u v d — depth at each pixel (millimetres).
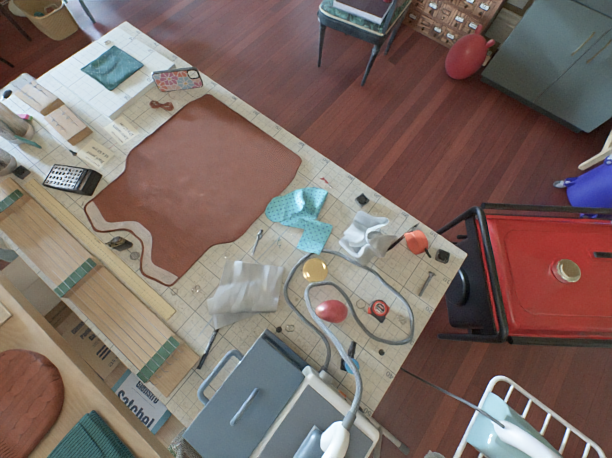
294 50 2174
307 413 524
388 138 1920
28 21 2190
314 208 836
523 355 1475
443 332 1501
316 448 473
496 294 1023
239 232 812
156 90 986
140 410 1142
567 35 1595
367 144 1897
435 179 1821
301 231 825
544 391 1420
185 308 741
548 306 1043
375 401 682
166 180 861
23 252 766
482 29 2004
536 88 1879
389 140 1914
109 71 978
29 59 2058
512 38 1762
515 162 1886
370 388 691
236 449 504
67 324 1253
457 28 2095
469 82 2118
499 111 2032
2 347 607
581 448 1342
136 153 890
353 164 1840
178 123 934
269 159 899
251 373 546
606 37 1506
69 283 717
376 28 1663
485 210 1757
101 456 512
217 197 848
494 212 1754
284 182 872
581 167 1870
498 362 1459
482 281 1139
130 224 809
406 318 750
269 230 823
